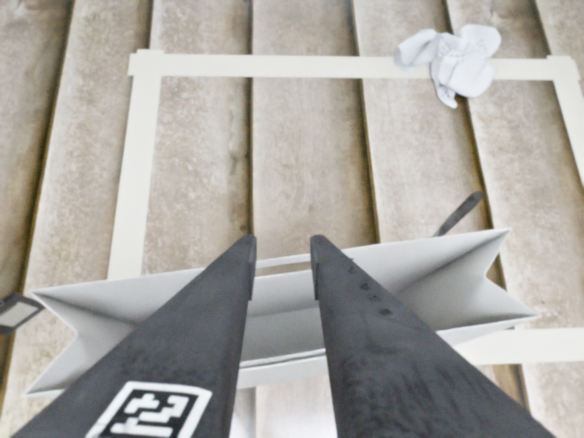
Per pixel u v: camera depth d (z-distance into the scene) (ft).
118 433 0.218
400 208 2.022
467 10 2.471
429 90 2.263
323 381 1.740
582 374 1.807
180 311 0.348
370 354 0.290
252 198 1.997
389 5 2.451
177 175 2.015
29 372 1.690
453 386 0.258
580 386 1.790
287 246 1.927
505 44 2.400
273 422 1.678
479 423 0.228
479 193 2.069
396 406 0.240
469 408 0.239
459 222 2.014
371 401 0.245
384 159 2.107
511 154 2.157
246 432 1.661
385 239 1.964
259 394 1.710
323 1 2.433
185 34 2.299
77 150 2.030
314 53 2.304
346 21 2.393
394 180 2.070
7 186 1.949
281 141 2.109
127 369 0.272
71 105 2.111
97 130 2.072
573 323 1.880
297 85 2.227
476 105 2.248
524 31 2.441
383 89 2.249
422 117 2.203
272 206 1.989
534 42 2.417
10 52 2.197
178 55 2.249
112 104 2.126
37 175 1.976
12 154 2.004
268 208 1.984
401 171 2.089
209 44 2.285
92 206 1.939
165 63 2.227
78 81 2.161
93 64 2.201
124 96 2.146
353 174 2.069
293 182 2.036
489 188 2.084
